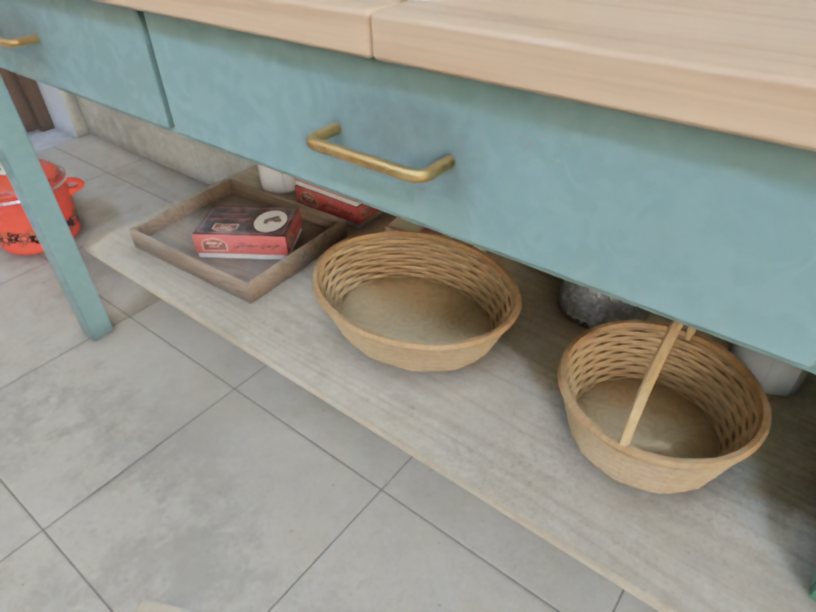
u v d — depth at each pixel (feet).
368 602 2.829
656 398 2.830
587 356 2.811
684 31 1.012
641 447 2.604
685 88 0.898
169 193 6.279
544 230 1.284
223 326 3.375
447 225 1.460
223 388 3.979
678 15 1.105
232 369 4.123
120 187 6.419
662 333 2.807
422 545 3.053
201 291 3.649
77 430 3.718
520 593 2.846
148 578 2.948
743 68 0.847
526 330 3.286
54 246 3.893
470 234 1.427
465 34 1.084
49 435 3.691
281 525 3.162
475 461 2.596
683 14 1.110
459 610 2.790
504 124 1.212
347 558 3.007
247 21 1.434
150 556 3.040
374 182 1.547
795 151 0.912
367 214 4.210
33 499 3.326
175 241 4.056
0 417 3.819
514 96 1.166
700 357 2.736
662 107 0.933
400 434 2.725
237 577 2.941
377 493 3.305
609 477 2.515
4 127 3.410
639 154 1.067
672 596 2.114
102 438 3.662
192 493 3.333
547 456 2.609
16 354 4.300
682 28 1.028
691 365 2.784
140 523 3.191
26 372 4.147
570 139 1.137
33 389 4.013
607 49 0.949
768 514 2.361
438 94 1.278
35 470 3.482
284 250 3.787
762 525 2.324
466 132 1.282
